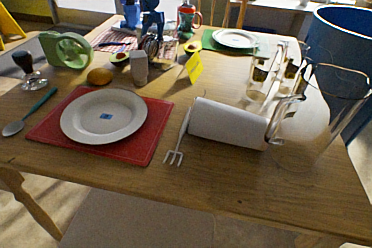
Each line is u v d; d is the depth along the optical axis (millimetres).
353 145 1557
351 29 1487
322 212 396
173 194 406
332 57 1154
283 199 411
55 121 521
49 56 682
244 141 460
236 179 438
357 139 1605
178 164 443
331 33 1123
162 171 442
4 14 2326
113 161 453
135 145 480
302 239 515
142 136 501
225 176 442
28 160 443
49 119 524
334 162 484
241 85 693
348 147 1540
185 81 691
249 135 452
